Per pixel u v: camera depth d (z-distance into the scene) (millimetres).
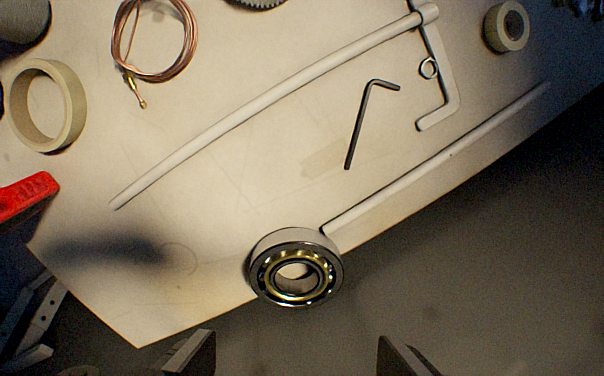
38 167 225
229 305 321
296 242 253
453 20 220
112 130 225
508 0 214
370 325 238
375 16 214
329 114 245
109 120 221
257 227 282
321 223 289
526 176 271
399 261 288
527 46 235
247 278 307
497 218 253
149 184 239
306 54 222
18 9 135
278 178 264
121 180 245
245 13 203
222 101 230
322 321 273
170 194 257
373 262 310
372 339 224
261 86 229
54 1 170
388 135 259
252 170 258
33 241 257
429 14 197
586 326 123
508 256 210
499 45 221
